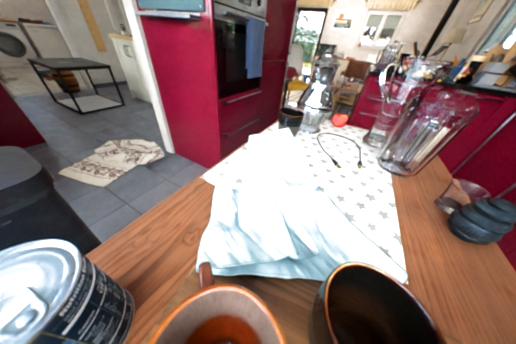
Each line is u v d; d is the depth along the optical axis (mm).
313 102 563
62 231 593
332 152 537
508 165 1095
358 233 285
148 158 1620
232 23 1019
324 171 449
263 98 1728
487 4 3232
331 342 104
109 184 1346
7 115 1461
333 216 311
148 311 194
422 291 238
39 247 137
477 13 3459
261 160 435
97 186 1318
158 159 1665
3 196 440
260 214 291
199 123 1350
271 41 1469
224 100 1211
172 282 219
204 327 149
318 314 124
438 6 4617
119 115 2392
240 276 210
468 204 305
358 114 1696
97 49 3103
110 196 1253
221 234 241
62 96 2767
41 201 518
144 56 1248
